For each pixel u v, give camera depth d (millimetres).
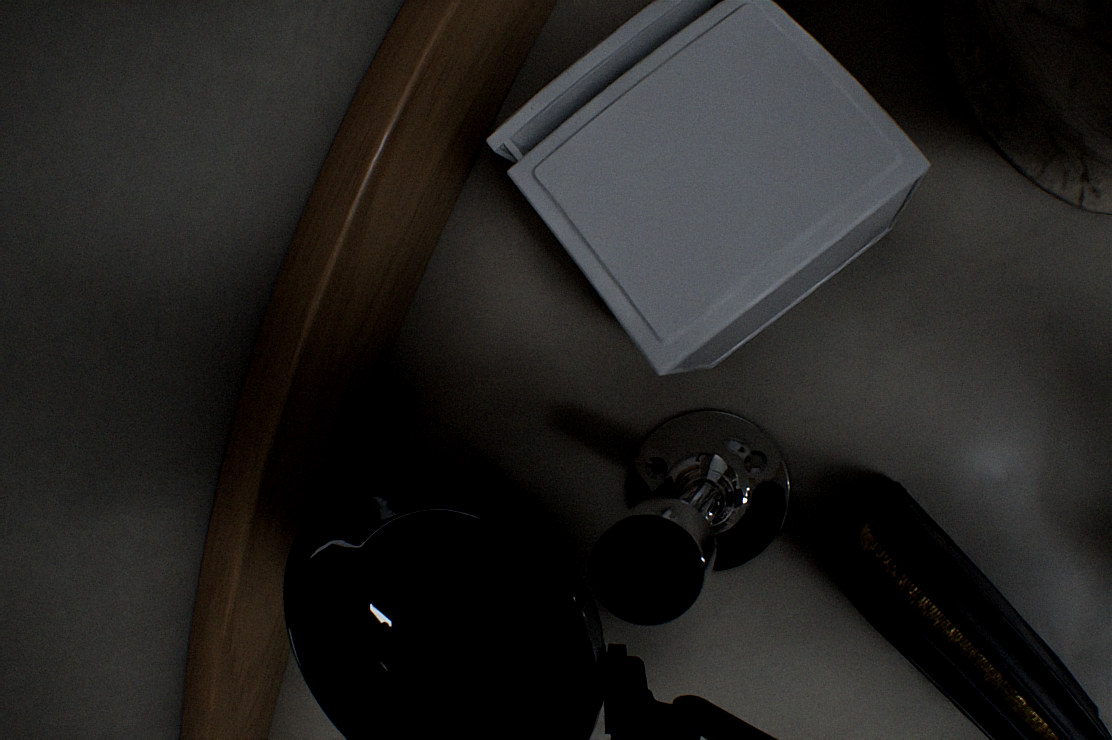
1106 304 199
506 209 299
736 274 170
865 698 247
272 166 232
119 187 172
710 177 171
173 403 242
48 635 207
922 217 232
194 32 164
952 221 227
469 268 307
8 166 126
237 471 280
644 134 176
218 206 217
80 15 121
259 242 247
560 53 285
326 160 252
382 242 274
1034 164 202
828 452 252
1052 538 213
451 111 266
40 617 201
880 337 242
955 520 232
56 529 200
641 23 181
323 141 249
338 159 249
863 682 247
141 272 198
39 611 199
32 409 173
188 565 291
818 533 255
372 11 228
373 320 297
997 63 185
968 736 226
